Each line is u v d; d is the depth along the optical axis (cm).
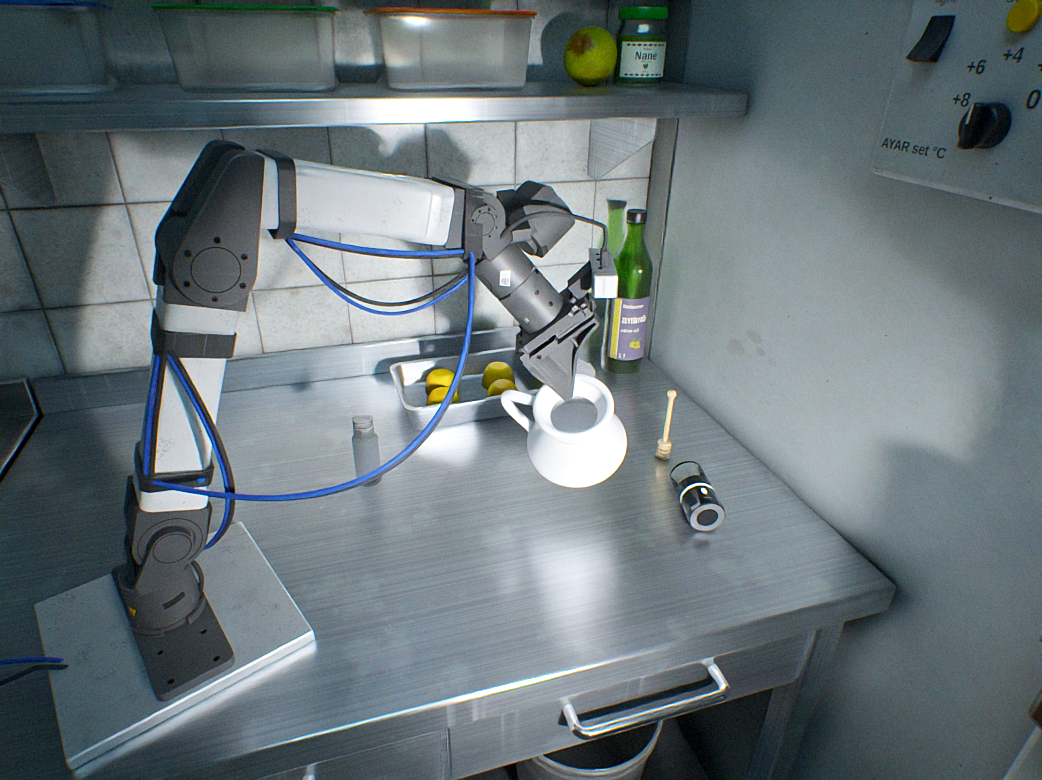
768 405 92.2
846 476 79.5
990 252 58.9
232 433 99.7
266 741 56.4
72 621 65.9
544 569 74.9
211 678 60.2
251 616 66.7
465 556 76.6
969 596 65.4
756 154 87.9
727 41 90.7
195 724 57.7
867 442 75.6
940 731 70.9
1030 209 48.7
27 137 85.1
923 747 73.4
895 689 76.3
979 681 65.5
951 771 70.2
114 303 101.2
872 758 81.4
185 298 51.9
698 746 126.3
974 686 66.2
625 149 98.4
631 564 75.7
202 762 54.7
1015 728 62.5
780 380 89.1
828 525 82.2
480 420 103.8
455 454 95.3
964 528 65.0
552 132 108.5
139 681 59.9
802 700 84.9
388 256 60.2
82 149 90.7
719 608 70.0
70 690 59.0
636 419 104.5
